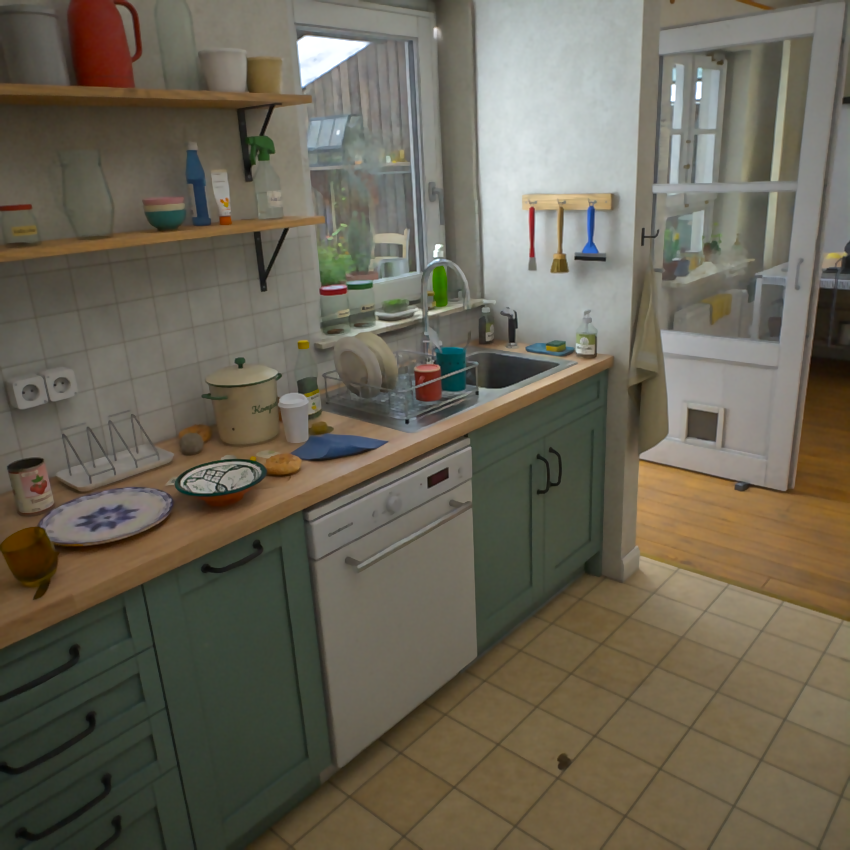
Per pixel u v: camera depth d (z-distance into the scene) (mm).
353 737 1979
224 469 1728
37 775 1349
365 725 2008
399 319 2674
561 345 2730
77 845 1437
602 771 2044
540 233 2741
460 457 2100
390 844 1859
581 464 2708
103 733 1434
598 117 2471
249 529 1584
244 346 2195
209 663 1605
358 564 1790
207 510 1615
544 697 2335
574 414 2586
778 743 2108
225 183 1919
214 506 1633
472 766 2084
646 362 2586
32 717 1322
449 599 2195
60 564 1420
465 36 2695
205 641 1586
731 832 1842
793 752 2074
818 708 2230
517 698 2337
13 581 1368
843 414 4614
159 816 1570
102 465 1887
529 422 2391
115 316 1887
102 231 1831
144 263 1919
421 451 1966
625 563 2918
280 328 2281
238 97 1818
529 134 2657
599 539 2917
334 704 1898
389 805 1972
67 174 1746
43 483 1634
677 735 2156
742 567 2998
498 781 2030
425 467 2002
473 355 2800
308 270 2321
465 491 2156
